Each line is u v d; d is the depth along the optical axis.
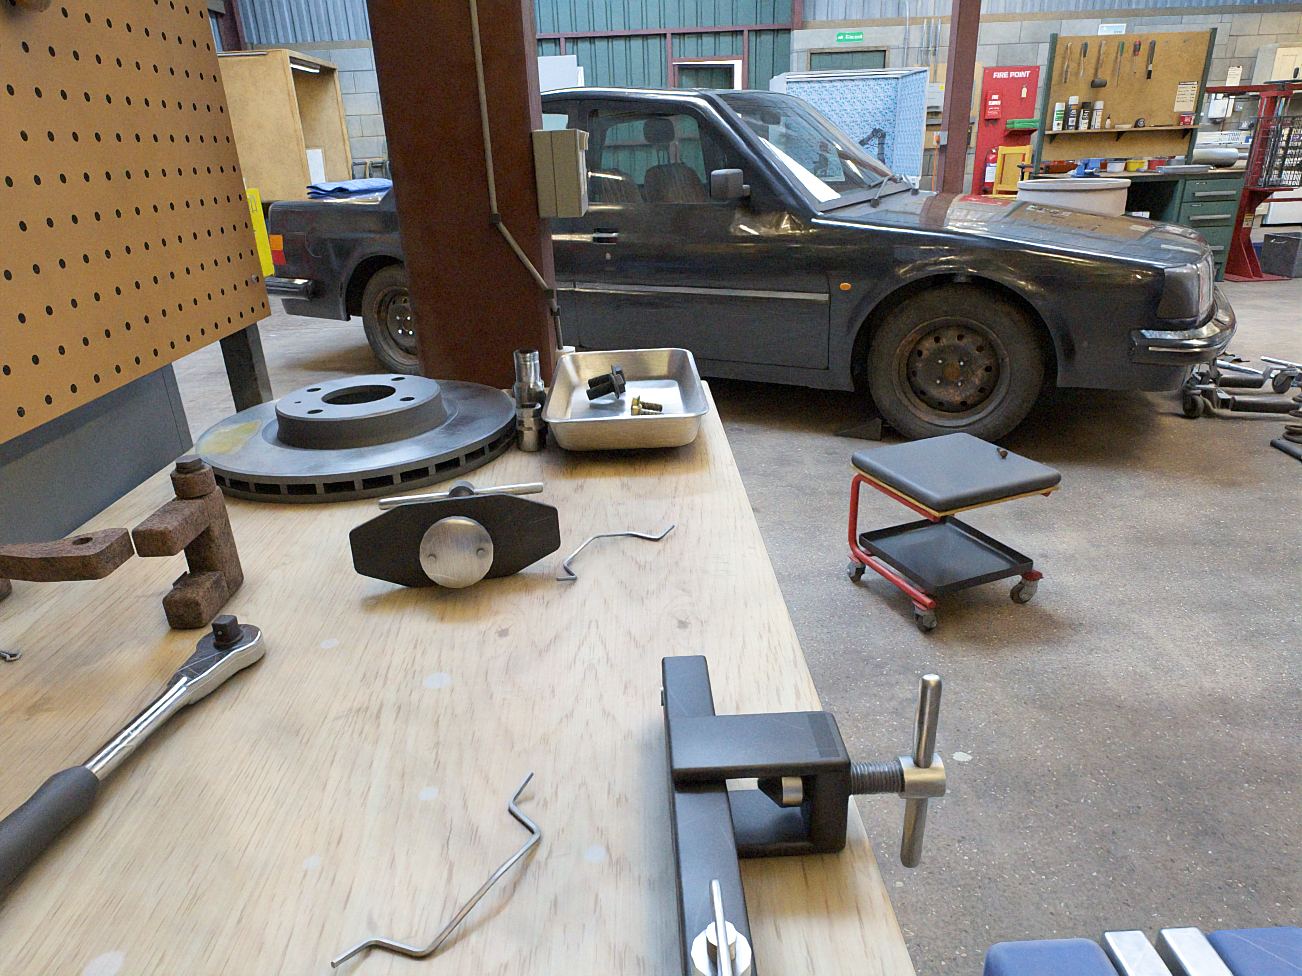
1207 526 2.467
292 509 0.620
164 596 0.502
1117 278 2.638
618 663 0.418
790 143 9.175
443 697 0.398
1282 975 0.122
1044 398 3.708
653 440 0.677
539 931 0.276
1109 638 1.946
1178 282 2.630
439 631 0.453
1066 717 1.691
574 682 0.405
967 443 2.143
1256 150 6.168
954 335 2.983
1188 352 2.586
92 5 0.567
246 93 7.784
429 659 0.428
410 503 0.486
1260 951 0.125
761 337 3.280
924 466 2.006
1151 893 1.294
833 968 0.260
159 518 0.445
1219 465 2.903
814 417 3.583
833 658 1.917
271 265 8.289
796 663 0.412
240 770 0.355
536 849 0.309
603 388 0.800
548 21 9.195
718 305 3.312
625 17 9.215
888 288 2.951
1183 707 1.705
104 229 0.571
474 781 0.344
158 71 0.646
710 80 9.670
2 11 0.483
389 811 0.330
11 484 0.622
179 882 0.301
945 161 5.886
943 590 1.951
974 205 3.321
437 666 0.422
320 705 0.396
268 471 0.629
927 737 0.295
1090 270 2.661
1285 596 2.086
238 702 0.400
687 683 0.342
